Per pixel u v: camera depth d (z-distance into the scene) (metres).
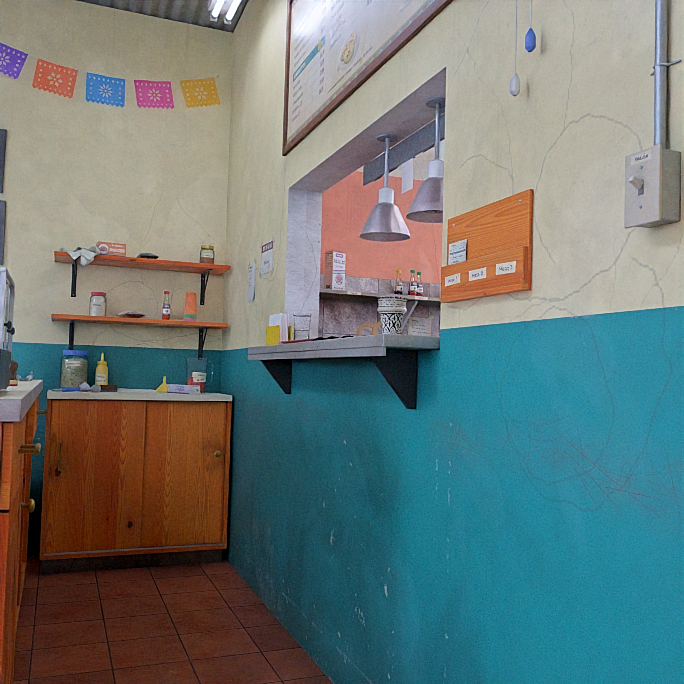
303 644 2.557
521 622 1.389
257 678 2.300
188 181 4.020
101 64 3.866
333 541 2.329
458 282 1.618
